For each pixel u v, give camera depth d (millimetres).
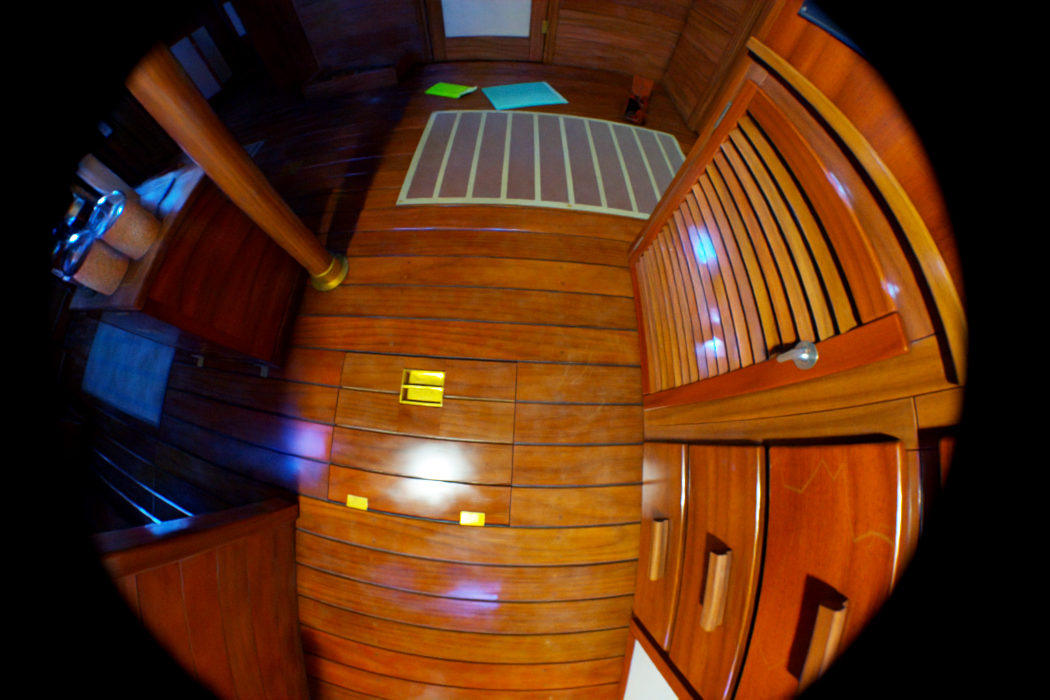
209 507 565
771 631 152
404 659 472
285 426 665
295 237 588
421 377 752
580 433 680
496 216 882
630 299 796
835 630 82
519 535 600
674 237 492
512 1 959
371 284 808
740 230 315
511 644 500
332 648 464
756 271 292
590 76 1283
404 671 458
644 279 631
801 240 217
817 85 144
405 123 1075
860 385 155
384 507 613
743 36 594
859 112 111
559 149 1002
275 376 708
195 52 908
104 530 442
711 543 304
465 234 859
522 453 664
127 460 568
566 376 724
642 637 382
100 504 477
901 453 98
